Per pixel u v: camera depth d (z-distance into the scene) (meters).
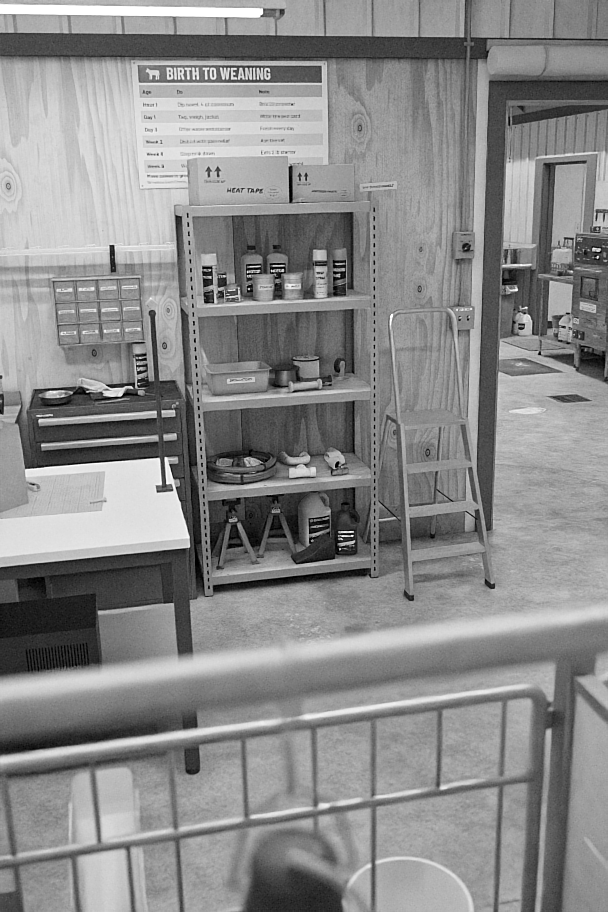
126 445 4.017
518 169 11.708
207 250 4.329
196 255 4.324
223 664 0.546
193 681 0.537
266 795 2.883
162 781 2.964
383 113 4.335
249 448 4.639
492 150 4.481
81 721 0.526
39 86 3.985
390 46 4.235
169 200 4.231
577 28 4.425
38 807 2.852
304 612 4.127
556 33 4.409
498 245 4.619
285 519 4.581
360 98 4.293
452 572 4.516
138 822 1.649
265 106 4.205
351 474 4.377
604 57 4.329
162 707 0.534
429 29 4.276
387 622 4.012
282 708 0.594
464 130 4.413
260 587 4.399
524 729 3.199
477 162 4.496
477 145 4.473
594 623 0.591
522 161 11.580
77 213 4.159
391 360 4.264
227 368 4.367
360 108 4.305
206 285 3.990
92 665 2.999
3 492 3.006
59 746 3.166
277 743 3.153
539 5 4.356
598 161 9.806
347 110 4.295
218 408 4.075
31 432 3.913
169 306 4.361
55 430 3.933
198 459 4.116
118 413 3.972
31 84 3.976
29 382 4.315
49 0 3.254
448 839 2.668
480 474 4.947
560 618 0.592
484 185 4.535
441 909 1.880
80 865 1.645
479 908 2.416
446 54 4.299
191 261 3.875
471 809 2.795
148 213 4.226
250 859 0.601
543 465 6.202
